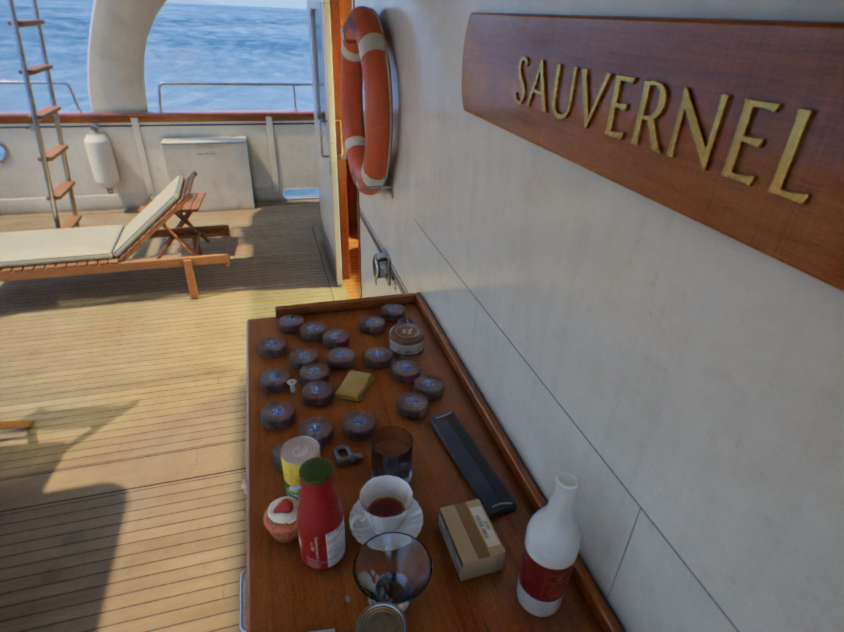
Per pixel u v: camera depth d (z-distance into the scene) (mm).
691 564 647
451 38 1223
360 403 1304
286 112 5039
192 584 1817
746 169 494
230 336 3187
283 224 4870
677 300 620
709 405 591
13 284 3658
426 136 1492
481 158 1132
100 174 4692
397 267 2062
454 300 1433
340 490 1066
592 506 866
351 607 858
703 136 536
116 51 4348
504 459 1158
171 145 4729
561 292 873
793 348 485
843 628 469
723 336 561
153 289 3672
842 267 420
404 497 987
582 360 834
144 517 2045
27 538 1947
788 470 504
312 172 5405
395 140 1867
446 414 1251
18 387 2697
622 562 800
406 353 1474
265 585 885
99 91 4539
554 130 809
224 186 5031
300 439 1049
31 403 2594
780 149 459
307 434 1168
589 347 811
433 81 1380
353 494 1058
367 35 1734
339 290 3761
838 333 445
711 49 516
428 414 1278
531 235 952
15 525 1993
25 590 1776
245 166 4995
